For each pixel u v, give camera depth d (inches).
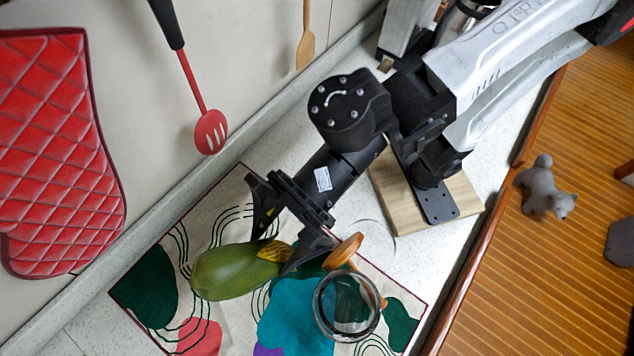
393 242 22.27
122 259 19.60
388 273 21.21
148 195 19.19
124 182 16.88
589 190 67.85
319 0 22.65
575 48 13.12
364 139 11.06
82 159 11.56
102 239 14.85
